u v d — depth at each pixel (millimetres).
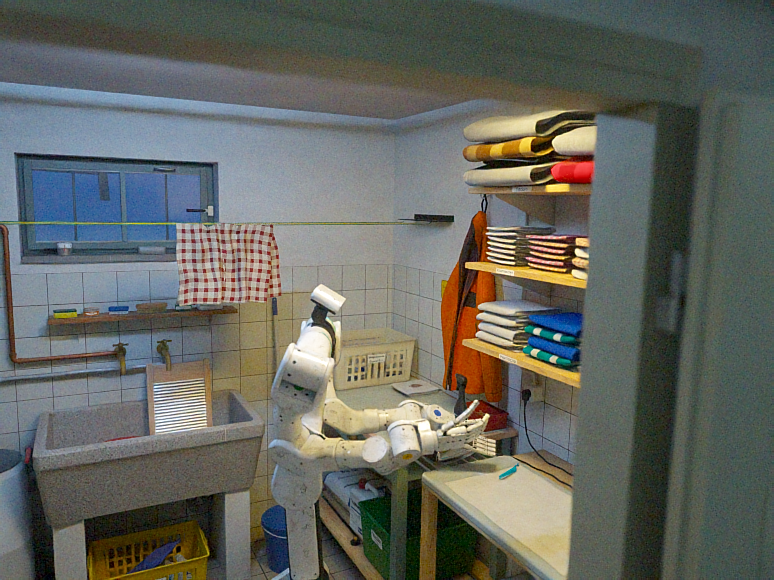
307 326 1928
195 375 3113
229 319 3232
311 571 1948
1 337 2760
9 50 2076
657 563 908
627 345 846
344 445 1716
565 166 1761
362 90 2660
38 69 2368
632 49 752
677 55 790
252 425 2757
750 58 862
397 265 3586
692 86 810
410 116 3373
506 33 663
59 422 2868
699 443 816
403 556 2468
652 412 858
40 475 2400
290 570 1953
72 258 2834
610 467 883
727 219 767
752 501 855
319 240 3410
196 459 2692
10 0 455
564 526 1837
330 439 1757
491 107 2719
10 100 2661
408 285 3477
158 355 3087
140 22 497
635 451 852
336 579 2983
